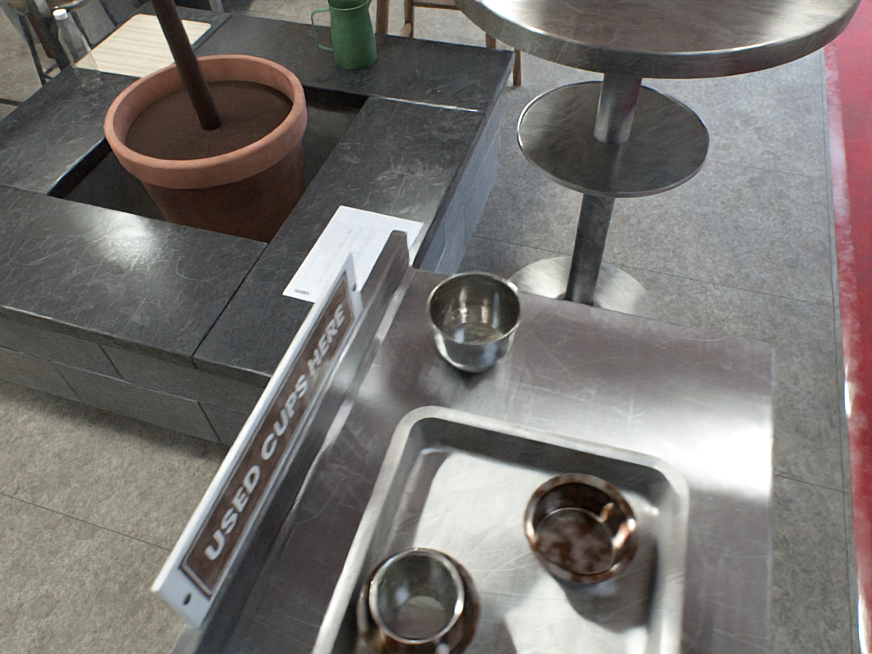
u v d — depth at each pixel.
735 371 0.726
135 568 1.527
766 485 0.643
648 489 0.630
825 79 2.671
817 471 1.620
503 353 0.715
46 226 1.594
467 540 0.618
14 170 1.736
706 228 2.161
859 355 1.823
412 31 2.629
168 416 1.687
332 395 0.674
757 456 0.662
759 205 2.221
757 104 2.581
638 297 1.952
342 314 0.663
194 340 1.360
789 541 1.515
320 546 0.620
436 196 1.615
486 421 0.645
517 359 0.746
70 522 1.602
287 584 0.599
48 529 1.593
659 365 0.735
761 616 0.569
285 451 0.603
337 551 0.616
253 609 0.585
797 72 2.711
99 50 2.105
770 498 0.635
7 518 1.614
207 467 1.682
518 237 2.164
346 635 0.549
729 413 0.694
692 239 2.132
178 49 1.557
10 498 1.647
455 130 1.780
